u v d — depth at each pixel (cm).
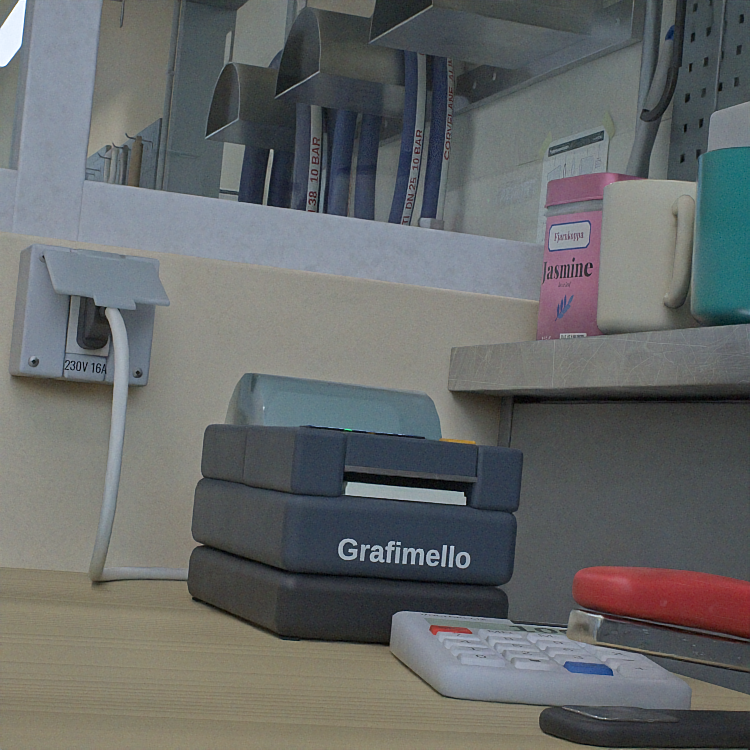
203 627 84.1
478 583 85.0
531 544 114.0
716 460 93.4
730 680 89.9
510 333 122.0
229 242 119.0
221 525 92.4
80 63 115.7
